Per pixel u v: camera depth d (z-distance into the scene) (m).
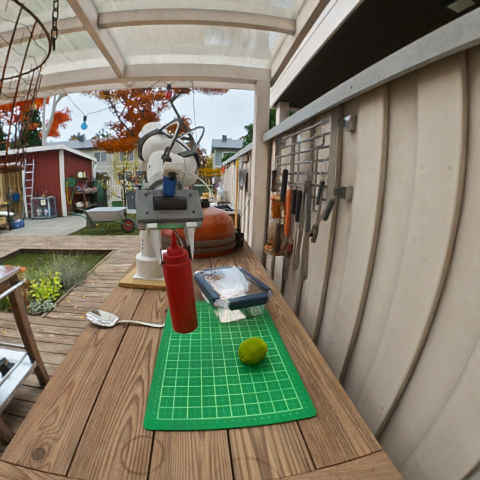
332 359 0.784
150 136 0.607
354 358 0.687
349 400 0.383
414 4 0.834
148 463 0.267
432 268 0.408
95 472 0.237
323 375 0.455
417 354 0.432
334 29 1.169
